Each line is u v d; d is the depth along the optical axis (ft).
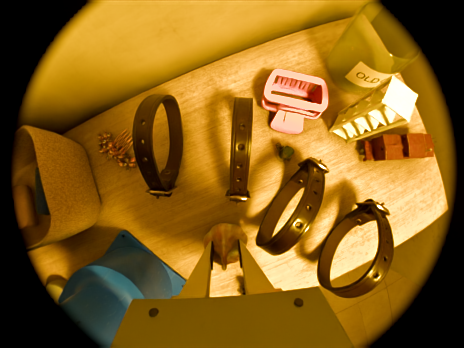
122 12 0.532
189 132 0.925
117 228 0.912
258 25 0.849
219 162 0.914
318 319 0.340
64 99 0.770
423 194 0.875
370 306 3.388
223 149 0.916
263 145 0.912
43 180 0.607
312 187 0.602
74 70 0.655
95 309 0.523
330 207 0.888
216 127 0.923
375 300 3.391
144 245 0.902
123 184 0.922
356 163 0.895
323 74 0.921
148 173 0.661
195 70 0.940
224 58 0.939
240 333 0.326
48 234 0.594
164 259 0.898
